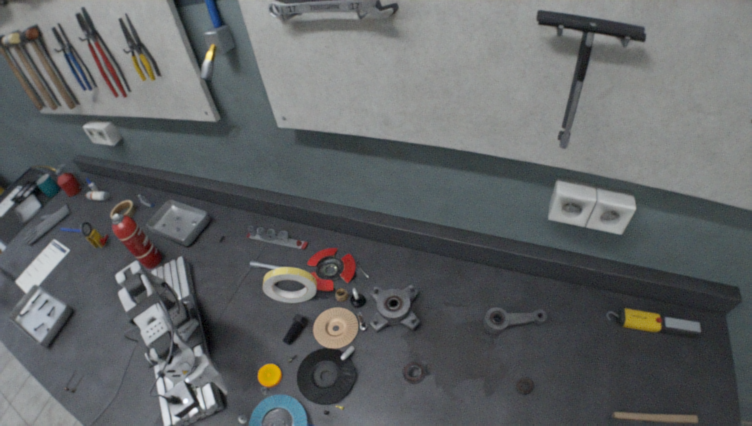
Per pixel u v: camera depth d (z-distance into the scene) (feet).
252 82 2.374
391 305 2.665
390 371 2.327
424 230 2.819
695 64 1.252
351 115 2.182
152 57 2.310
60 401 2.202
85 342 2.569
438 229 2.813
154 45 2.215
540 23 1.345
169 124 3.059
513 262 2.681
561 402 2.062
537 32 1.449
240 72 2.336
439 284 2.750
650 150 1.642
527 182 2.249
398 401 2.187
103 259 3.209
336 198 3.045
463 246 2.742
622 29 1.238
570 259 2.513
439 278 2.786
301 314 2.668
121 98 2.814
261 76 2.310
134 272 1.827
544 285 2.650
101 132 3.329
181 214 3.490
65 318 2.677
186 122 2.953
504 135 1.924
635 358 2.172
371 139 2.432
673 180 1.703
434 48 1.685
